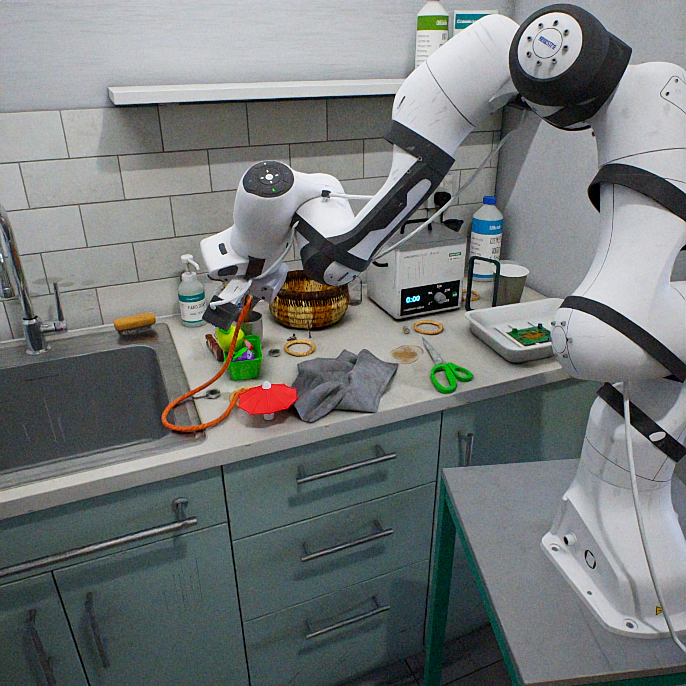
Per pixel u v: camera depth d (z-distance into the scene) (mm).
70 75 1213
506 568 790
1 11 1126
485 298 1595
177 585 1112
